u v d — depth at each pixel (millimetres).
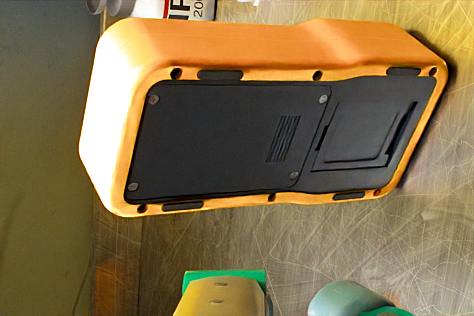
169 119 360
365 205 515
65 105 808
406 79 421
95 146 378
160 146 368
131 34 355
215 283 116
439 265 455
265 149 404
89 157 387
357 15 513
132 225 867
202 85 356
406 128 449
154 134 361
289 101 390
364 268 519
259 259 644
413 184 472
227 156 394
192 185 395
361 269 522
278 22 600
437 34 448
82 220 852
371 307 166
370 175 461
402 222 483
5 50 761
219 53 358
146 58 339
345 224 535
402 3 473
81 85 812
